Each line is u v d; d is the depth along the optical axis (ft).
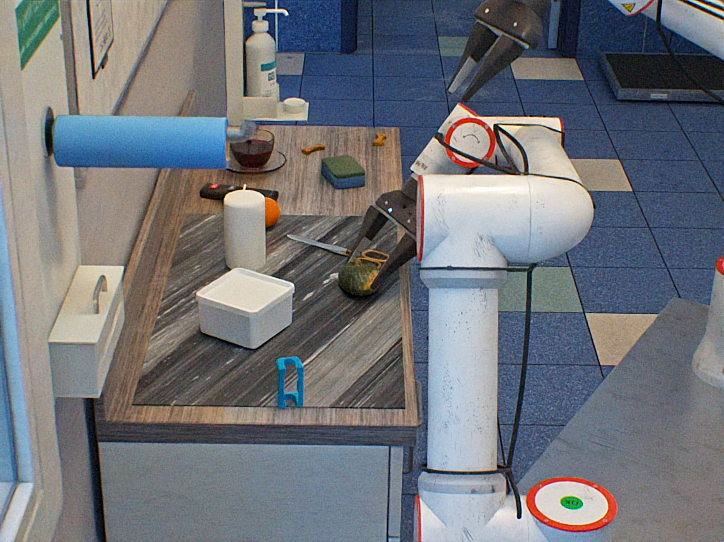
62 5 5.663
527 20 6.355
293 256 8.027
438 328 5.862
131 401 6.591
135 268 7.278
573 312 13.458
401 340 7.166
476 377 5.817
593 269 14.310
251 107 10.624
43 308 5.050
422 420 7.201
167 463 6.546
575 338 12.986
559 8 20.769
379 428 6.469
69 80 5.809
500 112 18.509
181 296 7.549
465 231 5.783
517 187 5.842
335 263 7.957
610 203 15.854
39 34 5.195
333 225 8.426
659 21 7.045
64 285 5.722
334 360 6.966
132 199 7.672
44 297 5.356
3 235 4.545
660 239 15.007
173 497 6.635
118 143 5.272
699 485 7.190
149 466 6.553
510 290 13.841
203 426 6.454
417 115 18.331
